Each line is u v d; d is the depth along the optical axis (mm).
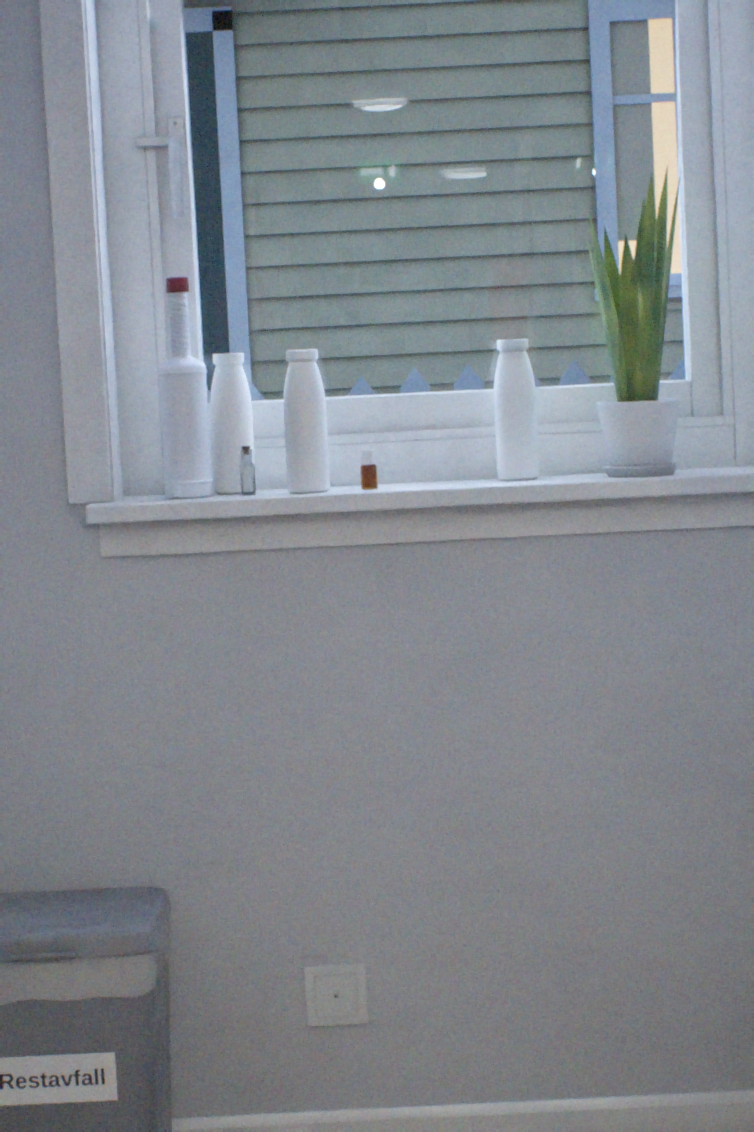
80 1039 3261
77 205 3500
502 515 3534
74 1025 3259
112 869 3585
